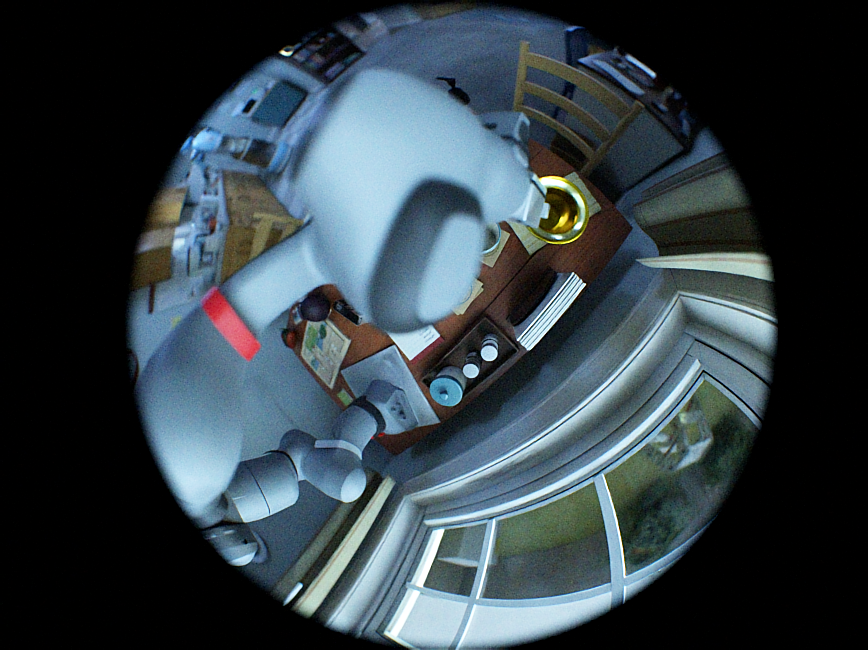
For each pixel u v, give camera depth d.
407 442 0.678
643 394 0.219
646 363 0.224
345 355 0.644
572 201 0.255
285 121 1.169
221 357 0.073
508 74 0.635
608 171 0.702
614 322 0.342
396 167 0.064
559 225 0.308
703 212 0.059
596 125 0.260
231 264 0.814
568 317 0.585
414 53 0.619
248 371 0.777
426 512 0.439
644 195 0.176
